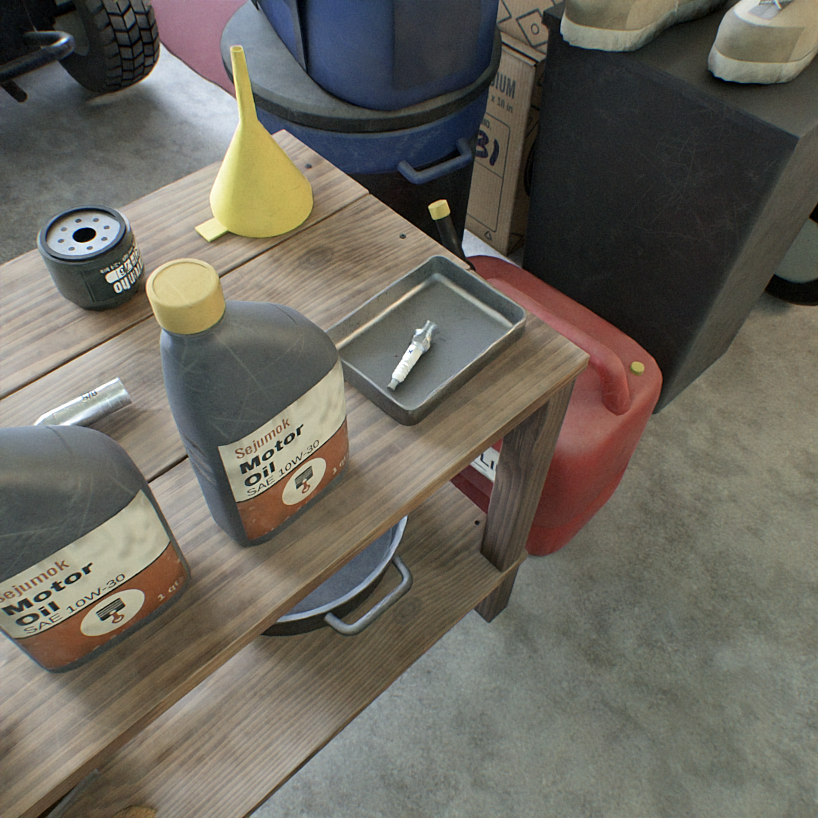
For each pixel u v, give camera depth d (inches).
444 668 41.31
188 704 33.53
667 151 38.39
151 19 66.20
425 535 38.57
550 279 51.08
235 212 28.81
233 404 16.77
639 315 46.65
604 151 41.41
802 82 35.47
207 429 17.03
